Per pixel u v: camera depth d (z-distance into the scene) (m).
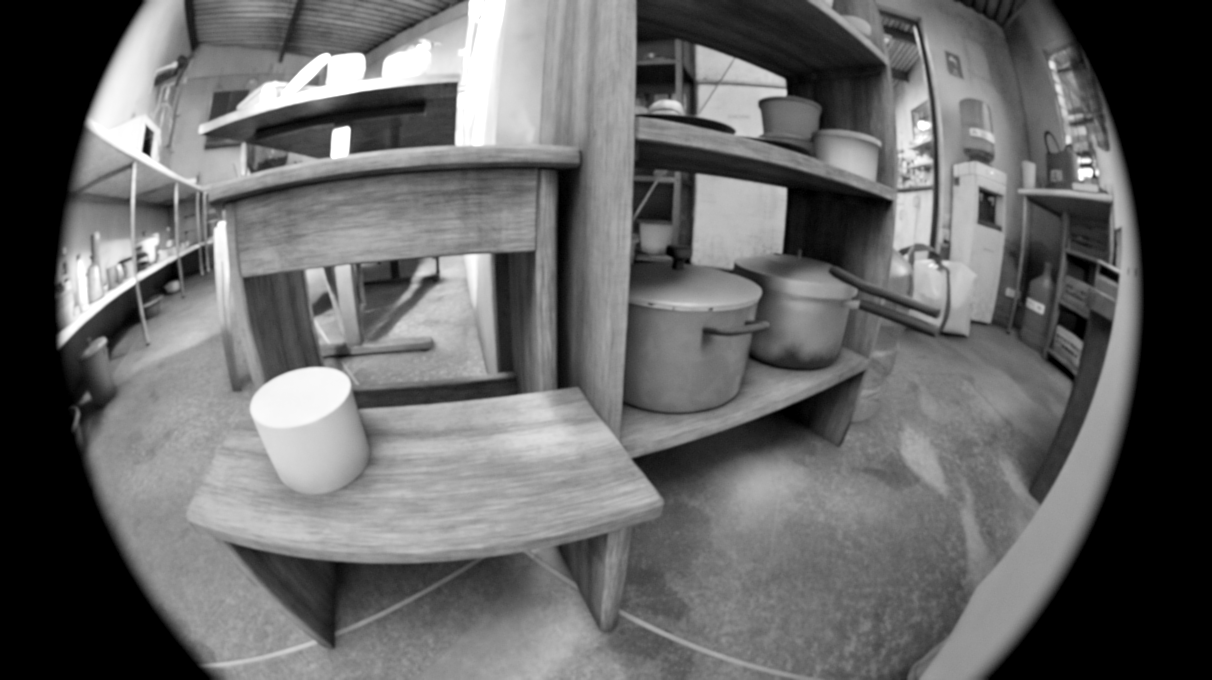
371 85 0.592
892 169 0.448
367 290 1.623
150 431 0.277
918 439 0.549
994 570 0.097
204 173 2.074
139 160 0.402
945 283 1.094
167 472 0.232
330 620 0.199
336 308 0.973
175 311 1.040
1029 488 0.226
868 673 0.134
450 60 2.826
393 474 0.227
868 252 0.525
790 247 0.707
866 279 0.535
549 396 0.365
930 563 0.250
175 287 1.376
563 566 0.384
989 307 1.220
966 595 0.147
